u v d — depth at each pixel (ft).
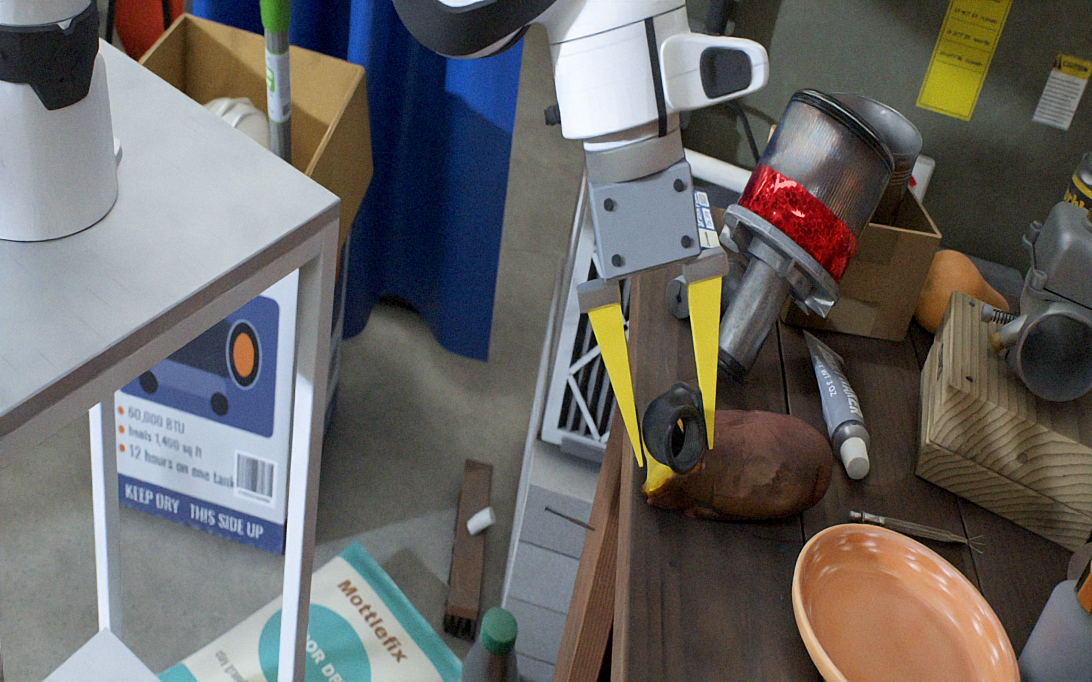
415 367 8.203
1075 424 2.732
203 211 3.111
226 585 6.408
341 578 6.291
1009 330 2.790
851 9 4.464
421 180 7.809
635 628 2.329
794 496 2.551
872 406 3.091
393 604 6.255
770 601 2.463
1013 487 2.790
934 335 3.435
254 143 3.437
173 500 6.596
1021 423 2.718
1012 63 4.447
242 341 5.977
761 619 2.418
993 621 2.416
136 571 6.355
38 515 6.512
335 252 3.379
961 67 4.487
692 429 2.285
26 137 2.764
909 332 3.434
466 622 6.419
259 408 6.164
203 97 6.787
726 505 2.553
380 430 7.627
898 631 2.420
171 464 6.469
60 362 2.550
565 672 4.146
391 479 7.301
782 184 2.838
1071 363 2.750
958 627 2.469
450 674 5.980
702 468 2.531
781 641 2.383
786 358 3.182
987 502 2.836
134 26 8.864
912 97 4.578
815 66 4.592
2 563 6.215
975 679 2.372
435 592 6.674
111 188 3.038
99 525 4.711
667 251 2.136
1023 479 2.771
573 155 11.164
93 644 4.633
